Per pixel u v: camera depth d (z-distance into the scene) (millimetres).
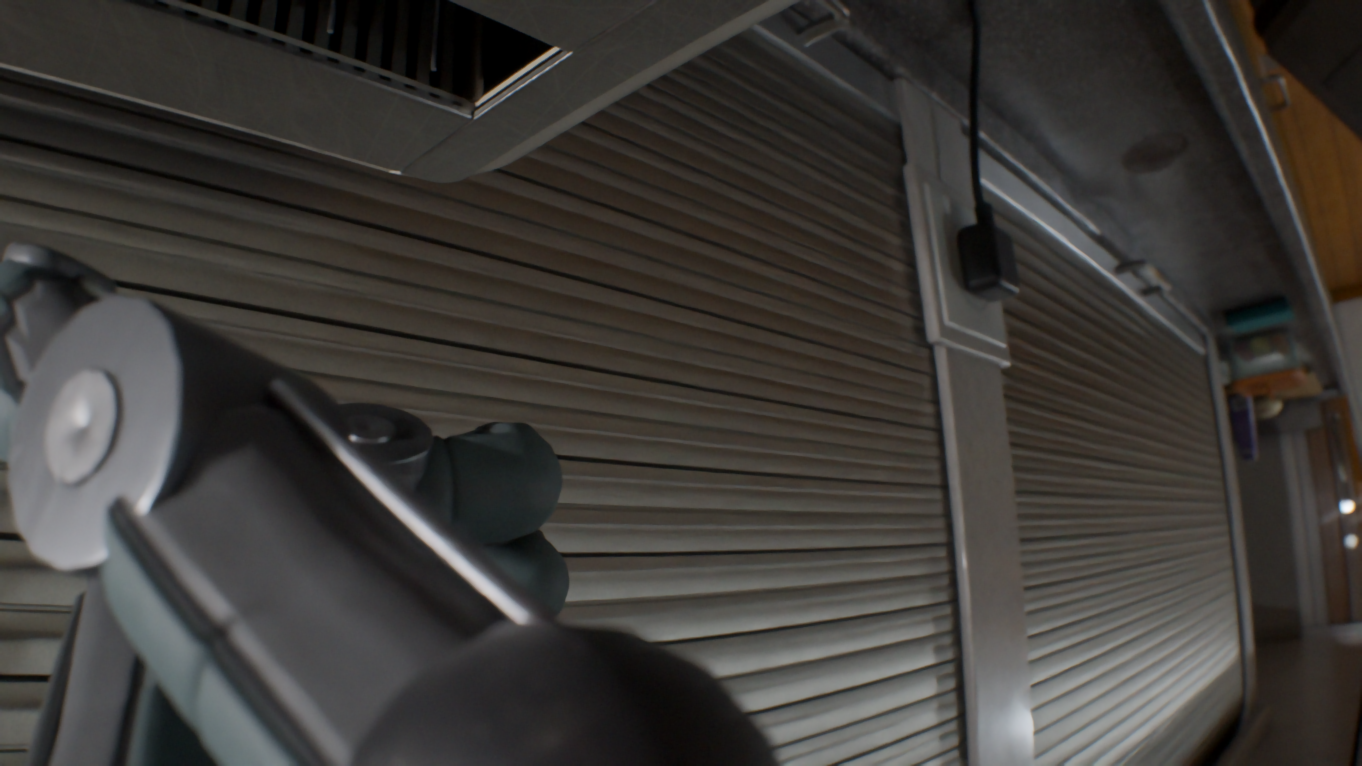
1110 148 664
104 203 189
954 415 462
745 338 358
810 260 405
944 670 426
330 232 234
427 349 251
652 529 300
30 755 60
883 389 432
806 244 406
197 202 207
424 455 108
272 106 169
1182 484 897
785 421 366
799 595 351
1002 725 444
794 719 334
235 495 52
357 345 234
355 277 238
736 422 343
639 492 299
